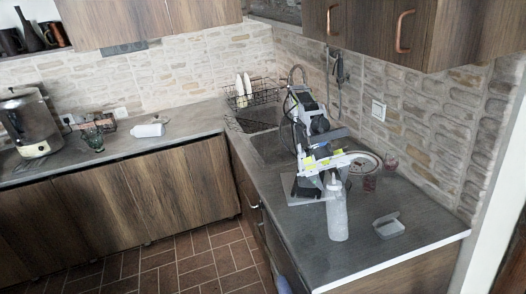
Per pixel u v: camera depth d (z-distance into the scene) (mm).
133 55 2243
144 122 2305
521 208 1054
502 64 818
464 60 708
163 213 2230
